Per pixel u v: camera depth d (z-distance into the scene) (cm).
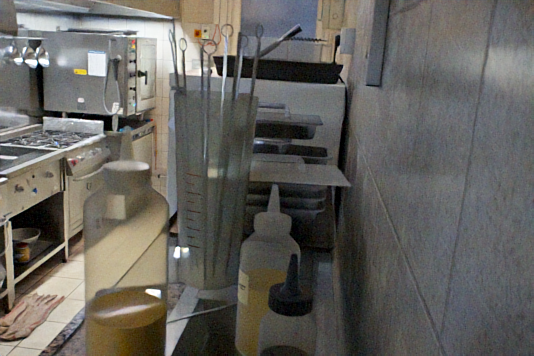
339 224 165.9
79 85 470.6
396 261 58.4
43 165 363.6
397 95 68.3
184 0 536.5
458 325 33.8
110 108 472.1
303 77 164.0
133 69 476.5
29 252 367.6
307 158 126.6
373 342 70.4
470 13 37.4
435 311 39.8
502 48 30.1
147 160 541.6
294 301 48.6
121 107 470.7
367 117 105.7
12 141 417.4
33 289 366.5
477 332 30.1
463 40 38.6
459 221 35.6
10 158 356.2
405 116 60.8
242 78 164.6
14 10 91.6
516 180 26.3
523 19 27.3
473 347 30.6
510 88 28.3
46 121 477.4
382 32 84.7
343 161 174.0
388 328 59.7
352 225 118.5
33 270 395.6
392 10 81.0
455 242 36.1
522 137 26.1
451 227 37.4
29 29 455.9
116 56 460.7
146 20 545.6
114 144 480.5
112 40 454.8
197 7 536.6
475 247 31.8
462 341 32.7
